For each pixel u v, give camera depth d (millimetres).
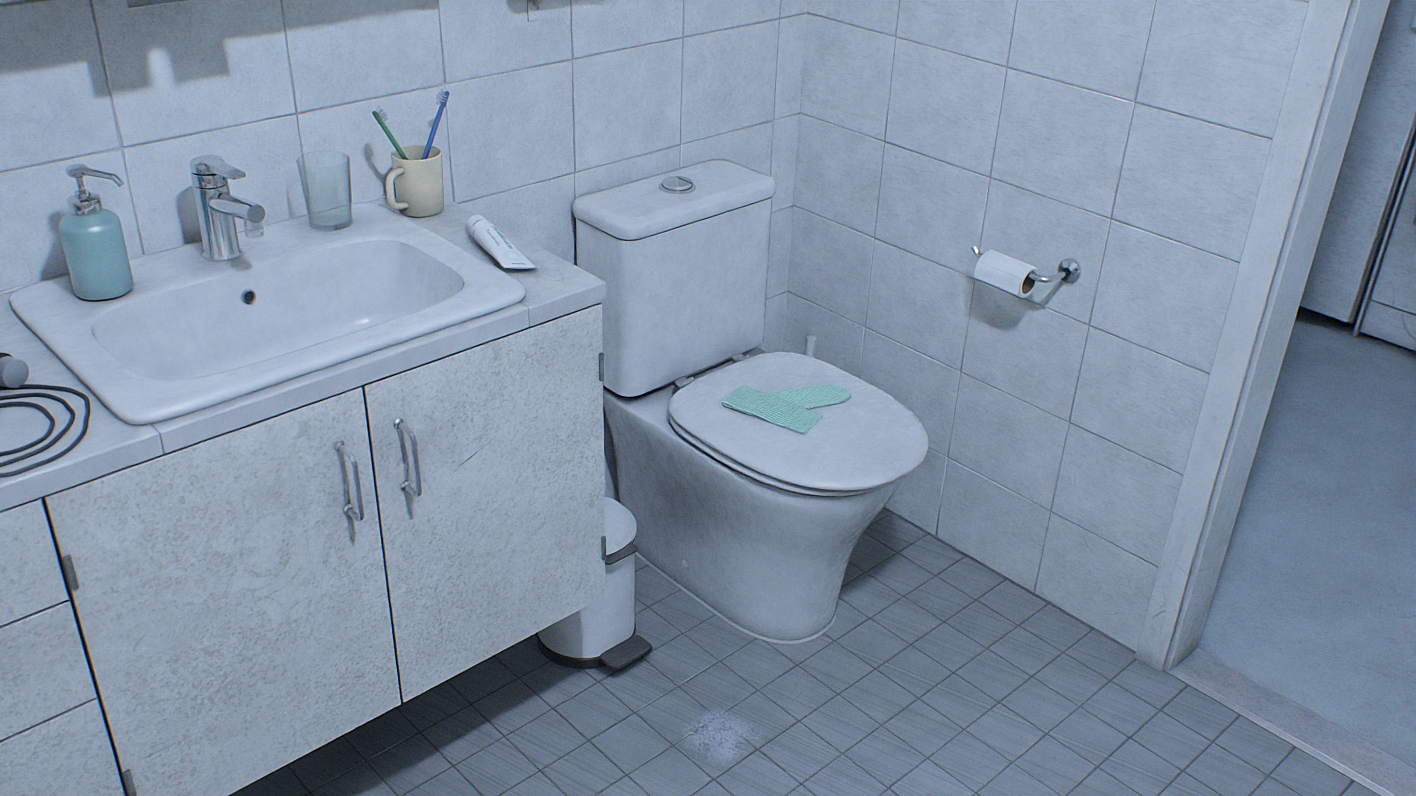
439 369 1624
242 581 1543
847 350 2736
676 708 2248
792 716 2244
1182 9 1946
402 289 1854
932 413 2611
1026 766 2158
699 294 2349
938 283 2486
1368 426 3204
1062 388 2347
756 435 2183
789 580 2311
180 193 1780
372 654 1739
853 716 2247
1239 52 1903
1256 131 1923
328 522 1598
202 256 1752
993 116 2264
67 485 1337
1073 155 2170
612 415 2416
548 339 1734
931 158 2400
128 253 1763
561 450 1838
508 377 1711
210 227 1716
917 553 2670
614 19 2185
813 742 2189
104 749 1501
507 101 2099
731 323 2446
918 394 2623
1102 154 2128
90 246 1581
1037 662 2387
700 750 2163
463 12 1977
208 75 1742
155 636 1488
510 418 1743
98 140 1676
